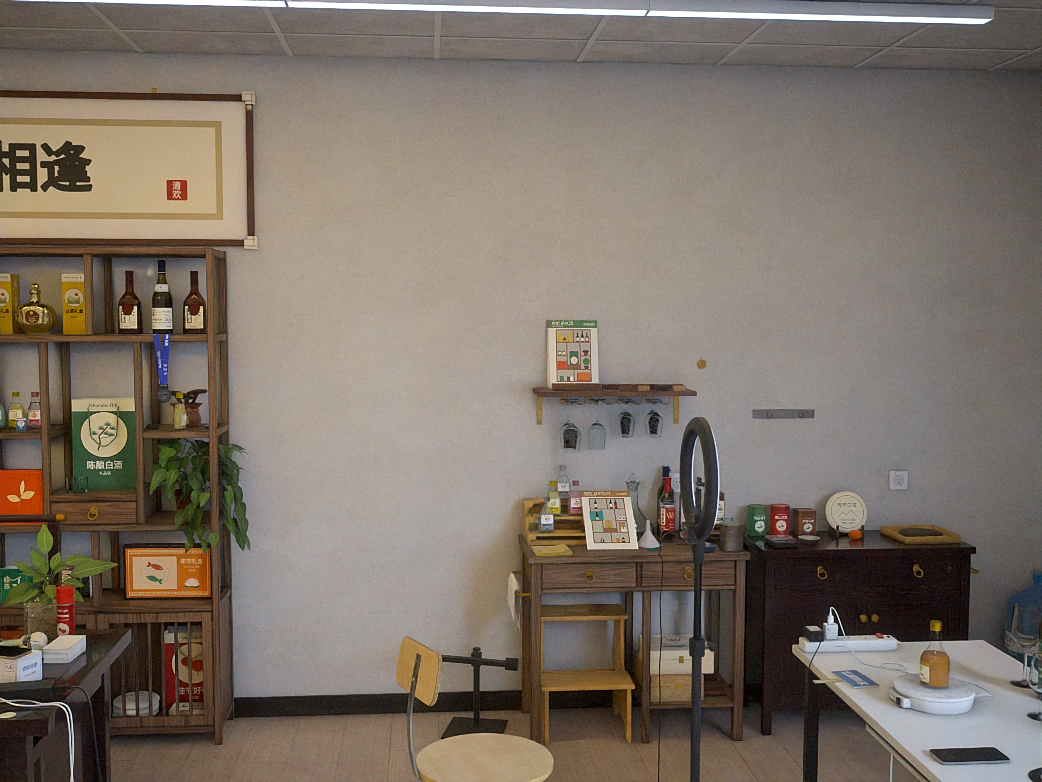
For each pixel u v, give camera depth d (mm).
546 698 4530
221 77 4635
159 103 4607
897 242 4928
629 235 4826
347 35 4291
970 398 5010
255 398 4744
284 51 4577
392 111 4704
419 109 4712
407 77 4698
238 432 4749
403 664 3115
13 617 4427
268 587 4809
